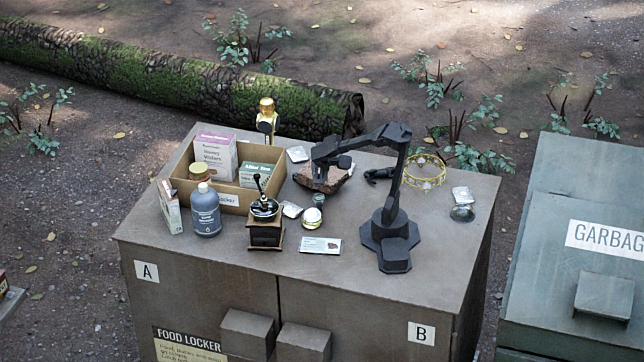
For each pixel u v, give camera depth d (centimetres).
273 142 385.4
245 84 559.1
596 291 315.3
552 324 322.2
